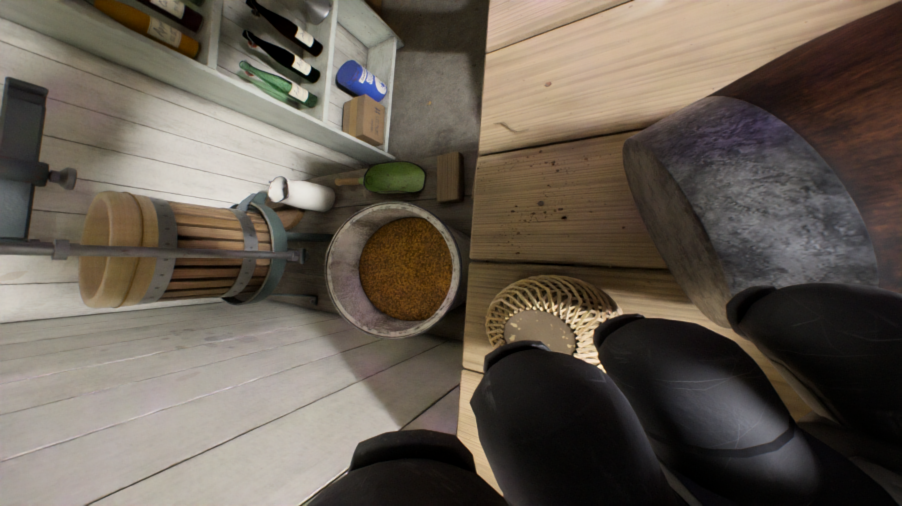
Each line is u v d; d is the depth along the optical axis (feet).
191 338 1.946
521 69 0.755
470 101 4.094
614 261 0.612
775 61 0.270
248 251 1.845
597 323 0.440
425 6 4.674
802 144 0.207
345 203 2.849
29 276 2.203
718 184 0.236
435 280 1.765
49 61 2.237
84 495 0.709
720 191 0.235
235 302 2.355
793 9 0.499
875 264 0.196
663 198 0.322
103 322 2.253
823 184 0.198
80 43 2.281
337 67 4.458
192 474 0.787
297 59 3.413
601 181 0.636
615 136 0.628
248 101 3.073
